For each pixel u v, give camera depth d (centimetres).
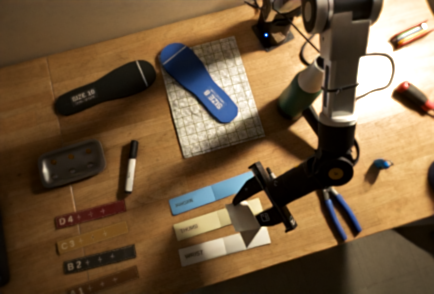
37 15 62.7
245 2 78.3
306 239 66.9
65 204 68.2
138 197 68.6
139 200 68.4
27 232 67.0
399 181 69.4
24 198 68.5
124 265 65.7
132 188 69.0
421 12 78.0
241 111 72.2
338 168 45.8
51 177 68.3
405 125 72.0
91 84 73.2
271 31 70.1
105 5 65.5
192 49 75.3
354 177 69.6
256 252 66.3
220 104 71.8
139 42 76.1
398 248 152.3
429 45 76.2
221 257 66.1
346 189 69.0
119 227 67.0
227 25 77.1
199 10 76.7
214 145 70.5
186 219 67.7
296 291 148.3
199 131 71.2
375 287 148.7
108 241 66.7
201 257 65.8
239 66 74.5
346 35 37.5
